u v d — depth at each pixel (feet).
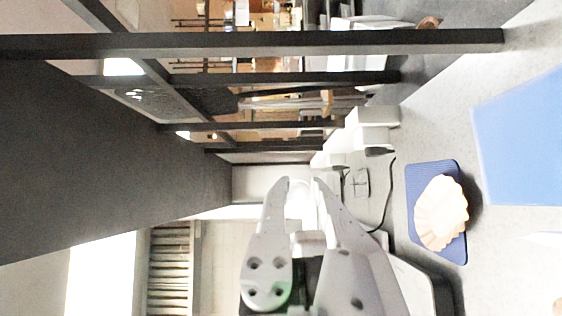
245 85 2.407
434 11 6.048
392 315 0.289
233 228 7.517
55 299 6.095
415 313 1.489
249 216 5.440
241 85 2.404
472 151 1.216
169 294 6.712
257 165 5.473
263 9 31.889
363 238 0.392
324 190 0.495
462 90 1.274
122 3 8.903
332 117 15.195
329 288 0.286
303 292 0.296
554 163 0.840
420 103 1.666
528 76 0.931
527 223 0.948
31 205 1.137
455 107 1.329
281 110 13.175
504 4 1.260
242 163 5.474
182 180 2.824
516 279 0.998
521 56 0.956
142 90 2.667
